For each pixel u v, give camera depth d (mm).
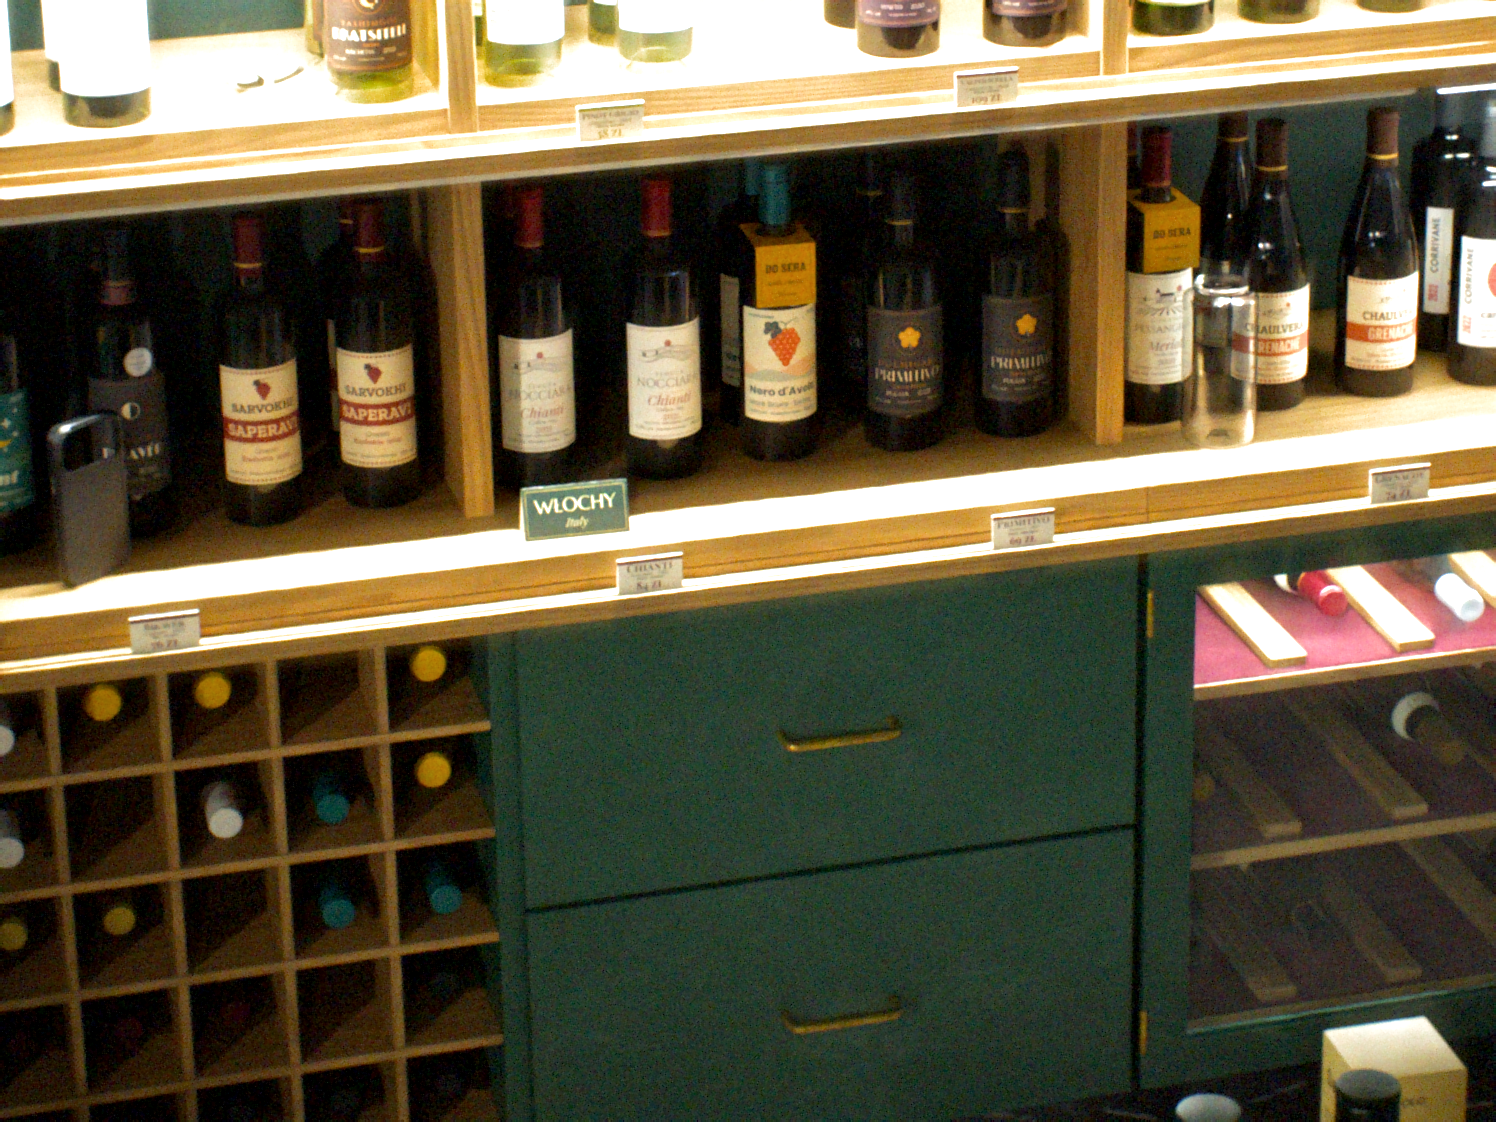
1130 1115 4146
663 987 3863
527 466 3823
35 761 3678
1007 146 4124
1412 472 3897
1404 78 3877
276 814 3723
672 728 3780
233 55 3819
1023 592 3839
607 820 3791
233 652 3604
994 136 4152
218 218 3948
